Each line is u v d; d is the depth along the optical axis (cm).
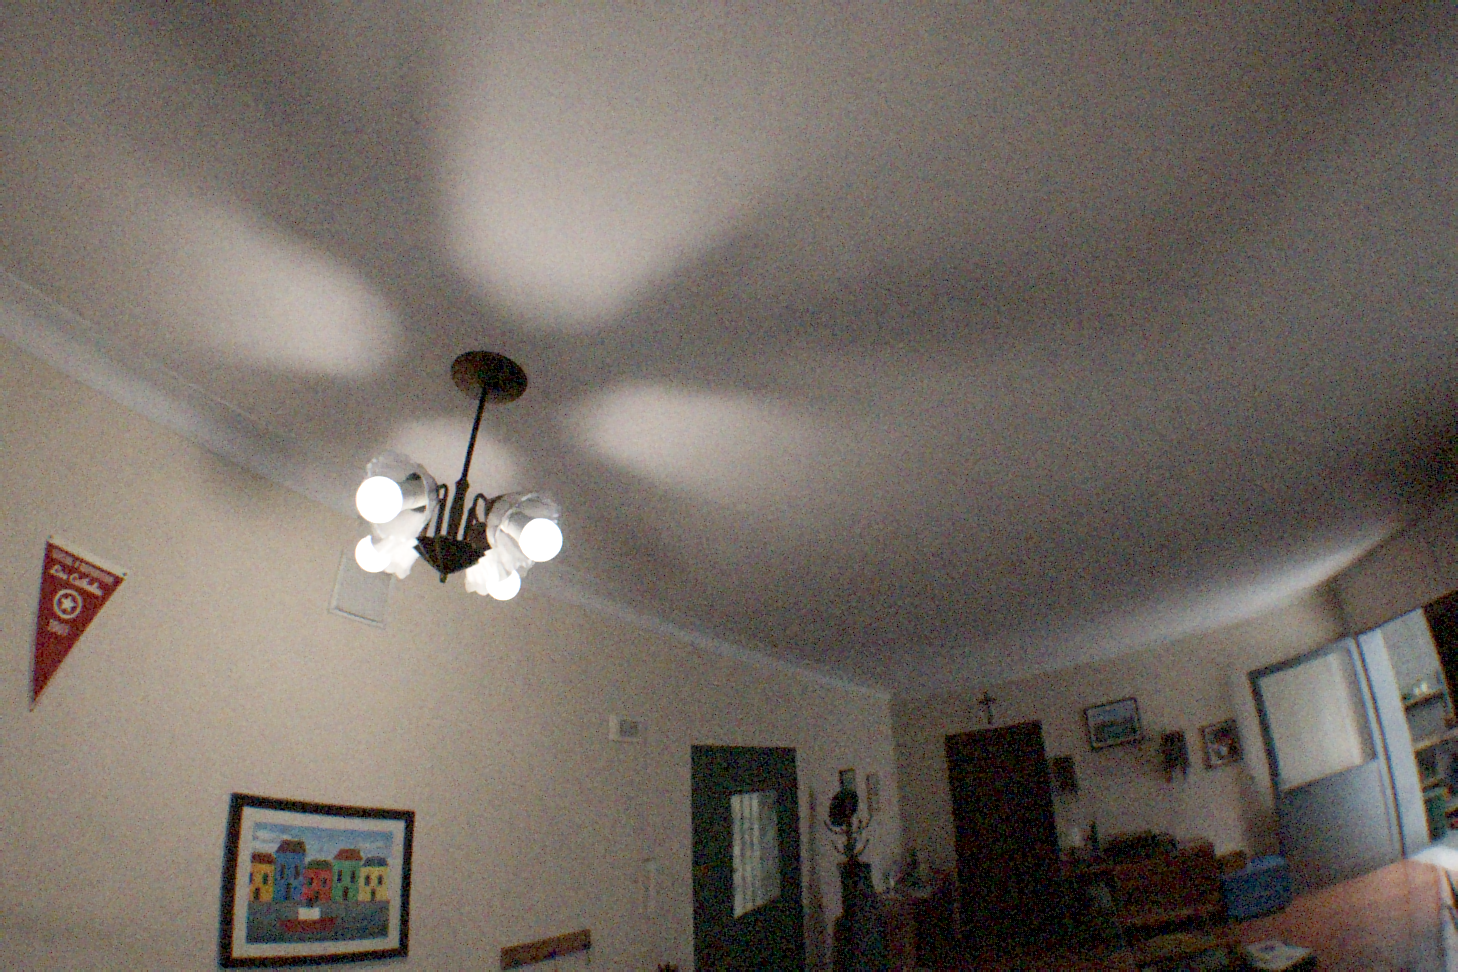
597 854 163.6
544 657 175.3
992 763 462.6
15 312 58.8
